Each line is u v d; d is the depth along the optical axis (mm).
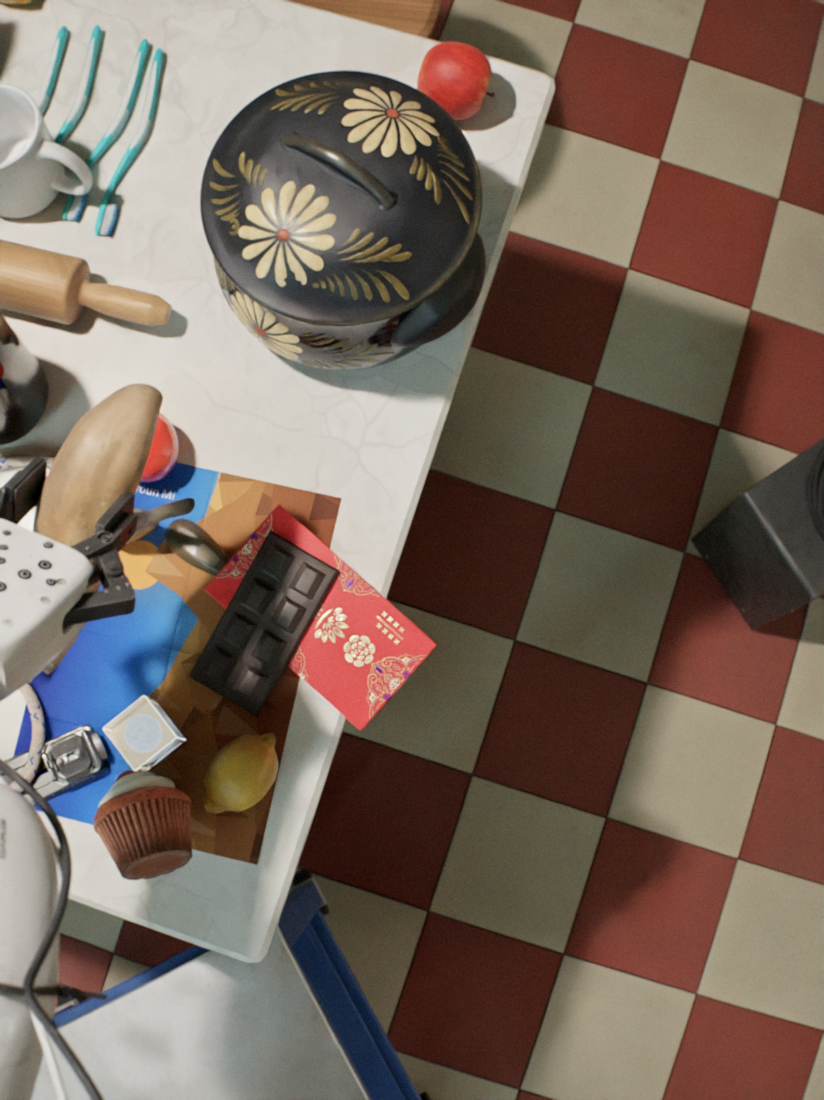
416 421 1057
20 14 1129
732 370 1928
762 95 2018
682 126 2004
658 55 2029
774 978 1762
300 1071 1106
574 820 1803
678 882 1787
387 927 1773
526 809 1805
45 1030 531
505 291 1948
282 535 1015
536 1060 1740
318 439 1054
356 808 1804
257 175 914
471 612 1857
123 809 926
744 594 1789
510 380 1922
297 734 1009
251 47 1122
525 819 1803
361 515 1042
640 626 1855
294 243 906
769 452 1904
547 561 1871
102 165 1099
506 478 1894
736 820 1804
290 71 1117
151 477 1012
